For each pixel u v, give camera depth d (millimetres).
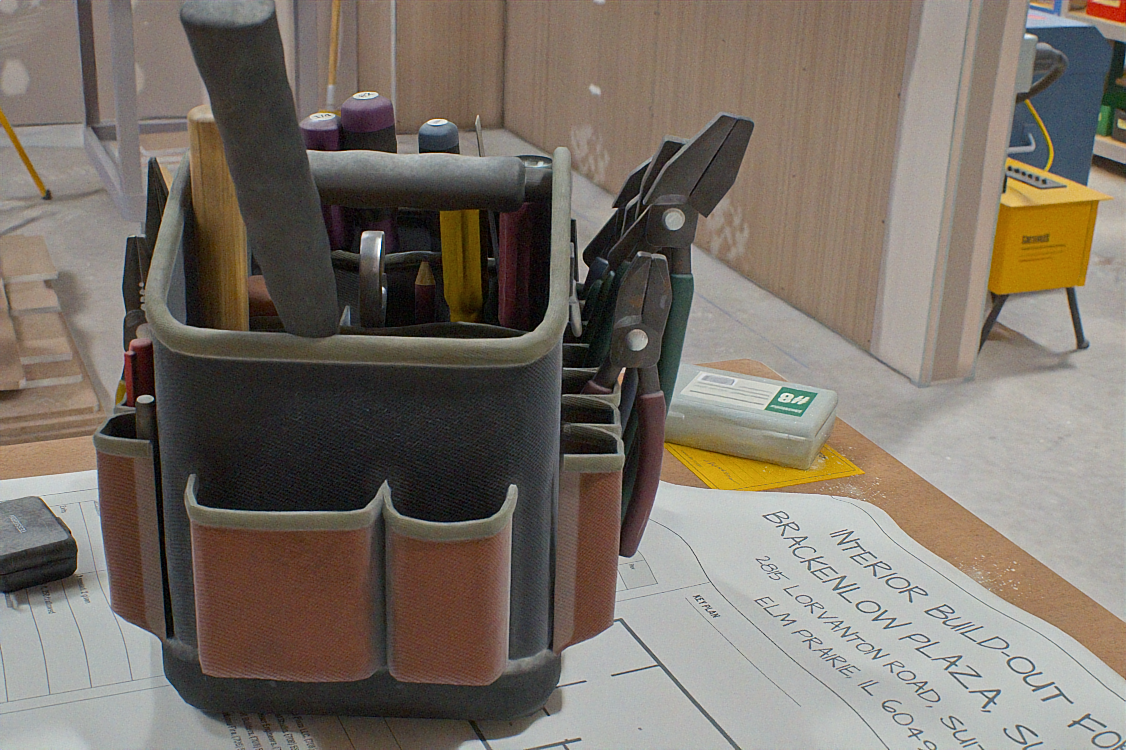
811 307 3858
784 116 3873
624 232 926
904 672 853
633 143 4695
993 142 3306
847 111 3612
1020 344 3769
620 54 4708
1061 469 3094
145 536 779
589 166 5017
